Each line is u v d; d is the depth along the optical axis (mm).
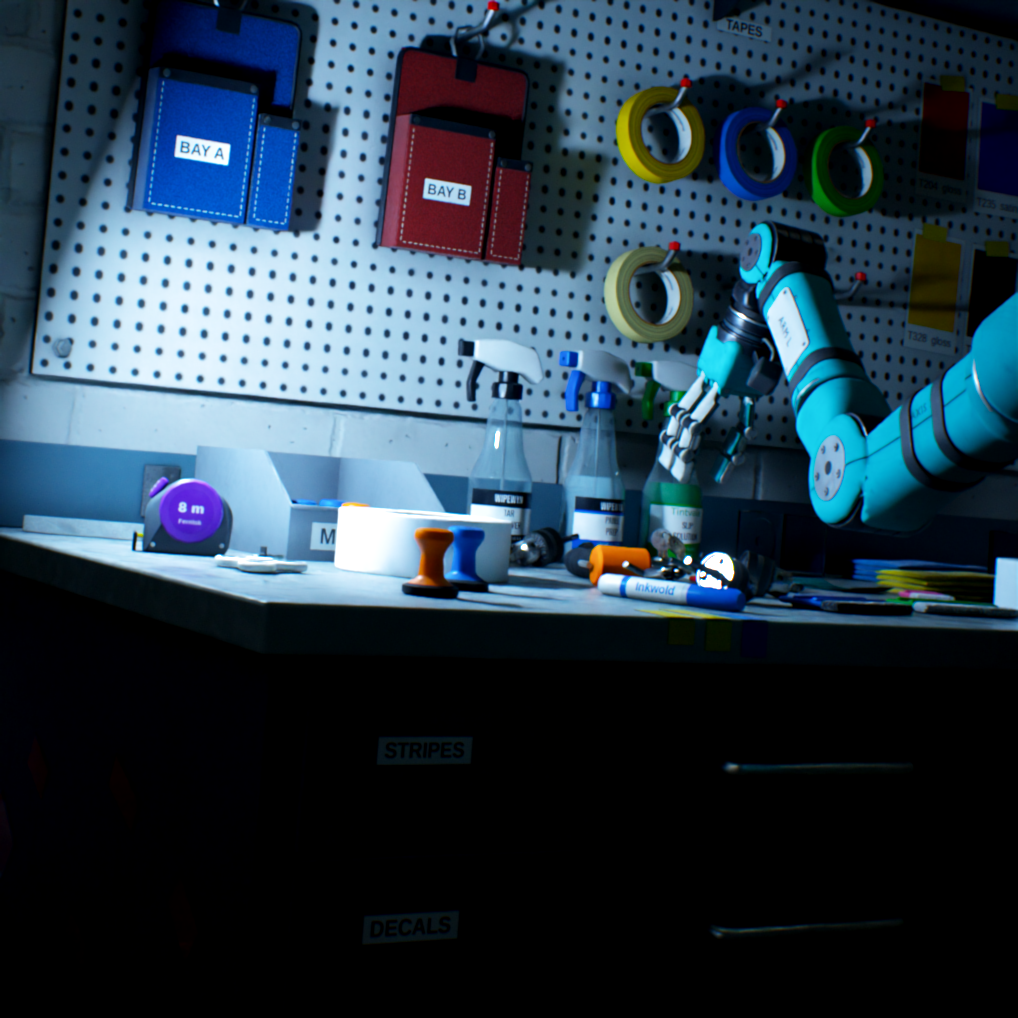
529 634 1238
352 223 2002
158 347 1887
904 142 2414
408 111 2007
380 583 1407
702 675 1327
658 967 1303
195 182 1850
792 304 1598
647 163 2136
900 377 2402
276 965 1170
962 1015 1450
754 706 1351
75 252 1845
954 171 2457
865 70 2382
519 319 2108
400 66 1999
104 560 1423
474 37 2085
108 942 1380
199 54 1883
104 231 1860
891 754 1417
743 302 1683
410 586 1300
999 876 1473
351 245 2001
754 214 2284
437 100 2024
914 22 2427
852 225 2365
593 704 1279
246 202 1892
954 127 2458
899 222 2407
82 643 1506
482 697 1234
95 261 1855
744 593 1517
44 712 1577
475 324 2078
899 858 1419
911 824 1426
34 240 1840
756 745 1351
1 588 1732
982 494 2495
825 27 2349
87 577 1452
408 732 1205
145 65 1856
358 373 2002
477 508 1928
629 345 2185
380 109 2022
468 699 1228
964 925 1453
